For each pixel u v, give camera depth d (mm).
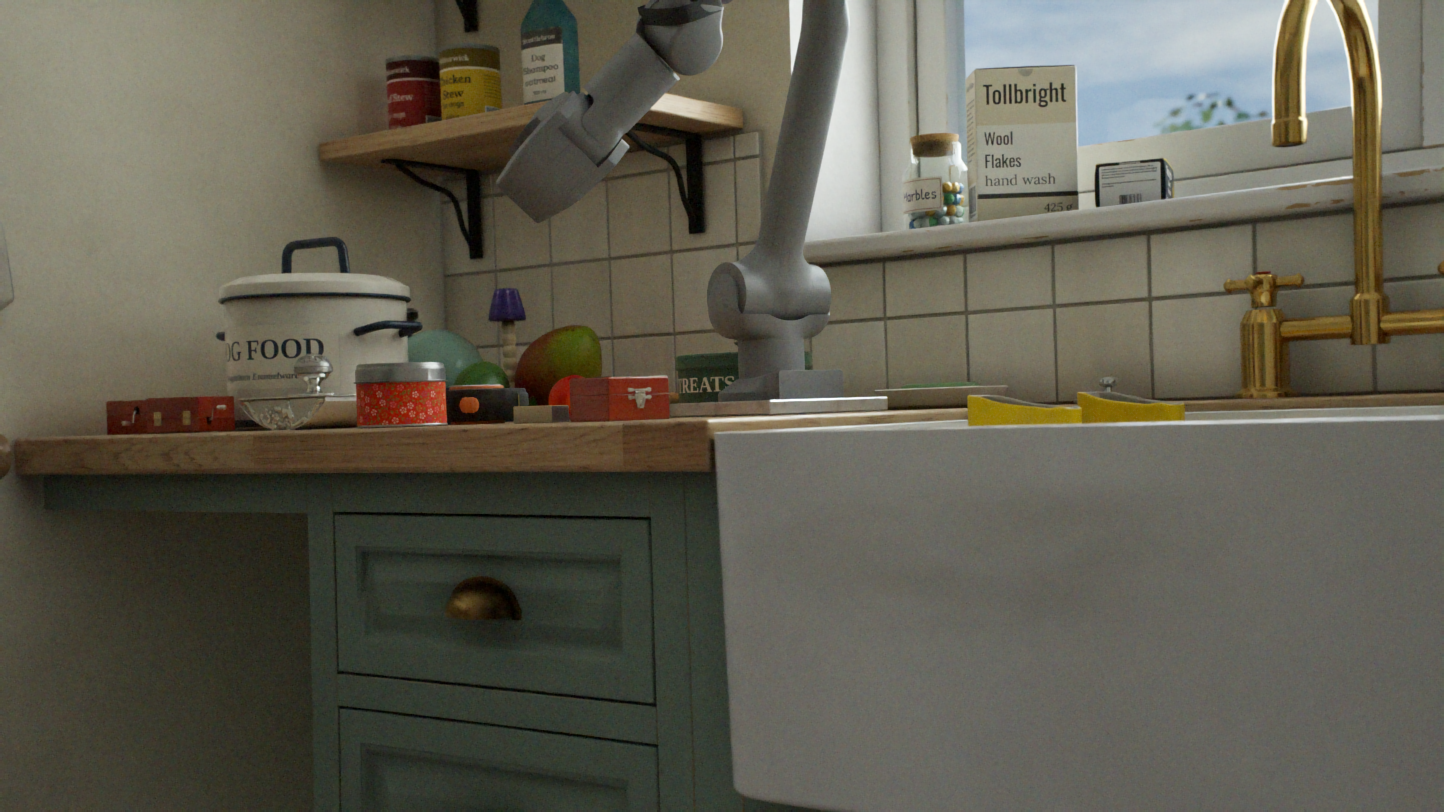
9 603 1794
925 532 1084
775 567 1161
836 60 1509
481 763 1417
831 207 1978
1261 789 956
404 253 2229
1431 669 899
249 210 2038
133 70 1924
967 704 1070
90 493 1768
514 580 1394
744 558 1178
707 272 1991
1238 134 1804
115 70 1907
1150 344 1650
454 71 2054
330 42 2144
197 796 1966
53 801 1830
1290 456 937
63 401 1844
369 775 1512
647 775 1300
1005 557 1049
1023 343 1732
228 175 2017
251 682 2025
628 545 1307
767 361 1567
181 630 1951
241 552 2016
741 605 1181
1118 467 999
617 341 2083
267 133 2063
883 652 1108
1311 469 931
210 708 1980
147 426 1729
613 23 2085
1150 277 1648
